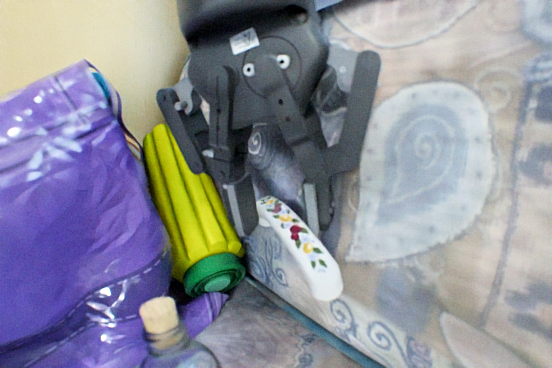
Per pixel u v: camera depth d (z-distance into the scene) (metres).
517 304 0.095
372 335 0.157
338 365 0.180
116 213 0.168
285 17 0.118
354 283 0.167
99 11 0.421
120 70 0.469
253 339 0.210
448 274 0.120
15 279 0.121
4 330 0.123
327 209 0.155
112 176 0.160
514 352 0.095
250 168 0.274
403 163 0.144
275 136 0.242
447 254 0.121
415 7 0.136
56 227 0.134
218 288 0.253
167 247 0.205
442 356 0.118
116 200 0.166
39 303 0.134
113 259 0.168
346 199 0.175
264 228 0.252
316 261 0.139
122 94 0.482
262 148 0.259
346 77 0.120
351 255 0.170
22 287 0.125
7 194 0.113
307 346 0.202
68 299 0.152
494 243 0.104
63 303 0.149
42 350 0.151
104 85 0.223
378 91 0.158
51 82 0.131
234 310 0.249
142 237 0.181
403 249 0.141
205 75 0.144
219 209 0.277
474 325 0.107
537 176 0.092
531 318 0.092
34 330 0.137
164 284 0.196
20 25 0.365
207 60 0.141
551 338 0.088
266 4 0.103
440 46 0.125
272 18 0.118
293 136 0.135
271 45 0.127
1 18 0.355
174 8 0.507
